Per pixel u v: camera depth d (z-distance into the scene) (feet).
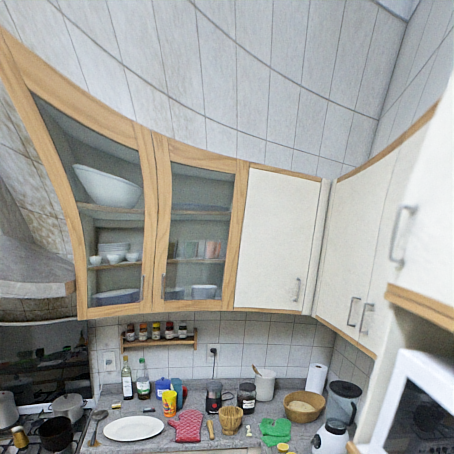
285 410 5.828
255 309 4.702
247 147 3.924
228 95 3.646
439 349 2.284
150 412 5.557
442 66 3.329
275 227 3.932
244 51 3.557
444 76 3.285
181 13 3.388
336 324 4.191
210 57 3.512
